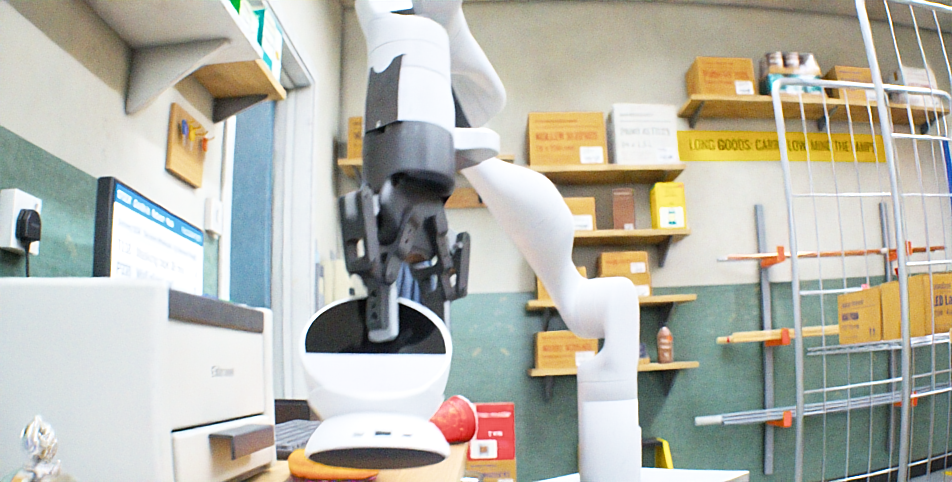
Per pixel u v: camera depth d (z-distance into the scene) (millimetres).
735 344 3747
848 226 3839
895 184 1530
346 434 497
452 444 1225
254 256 3129
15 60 977
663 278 3805
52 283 573
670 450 3666
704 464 3650
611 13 4038
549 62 3993
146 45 1444
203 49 1452
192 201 1846
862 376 3706
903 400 1459
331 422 515
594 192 3878
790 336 3493
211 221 1932
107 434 552
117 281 573
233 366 772
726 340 3634
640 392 3715
